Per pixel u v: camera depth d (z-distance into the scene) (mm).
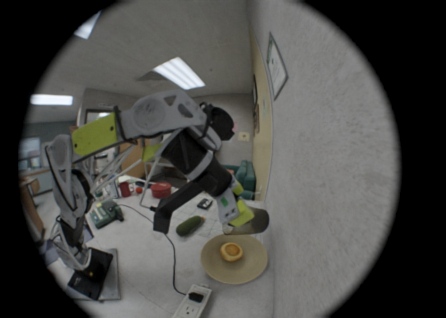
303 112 182
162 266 213
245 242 310
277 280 133
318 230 97
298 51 85
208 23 375
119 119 86
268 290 118
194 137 173
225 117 160
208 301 113
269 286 130
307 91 134
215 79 1776
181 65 1220
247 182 1267
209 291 133
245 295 122
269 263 215
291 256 143
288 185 300
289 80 205
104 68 577
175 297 115
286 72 197
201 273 209
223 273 199
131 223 379
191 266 233
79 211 68
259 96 985
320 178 130
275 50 192
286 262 149
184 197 180
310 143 171
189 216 505
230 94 2465
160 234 359
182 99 113
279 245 236
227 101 2541
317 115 125
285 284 95
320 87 84
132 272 152
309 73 96
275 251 244
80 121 872
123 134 94
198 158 152
